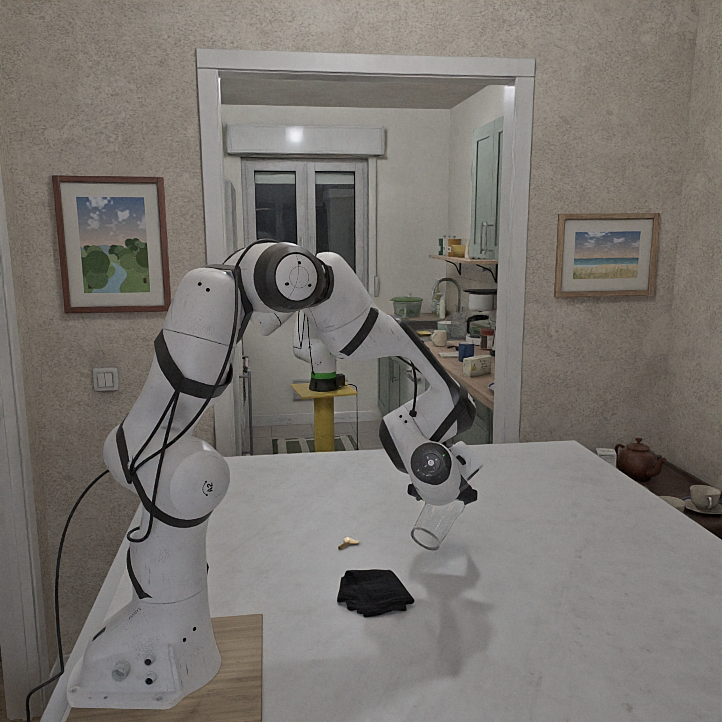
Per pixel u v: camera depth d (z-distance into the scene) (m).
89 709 0.999
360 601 1.277
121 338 2.340
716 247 2.357
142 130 2.230
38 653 2.302
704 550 1.500
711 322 2.393
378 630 1.204
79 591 2.481
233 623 1.206
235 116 5.227
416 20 2.291
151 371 1.005
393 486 1.868
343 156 5.396
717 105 2.336
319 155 5.368
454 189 5.395
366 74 2.298
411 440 1.188
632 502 1.758
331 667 1.104
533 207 2.465
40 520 2.353
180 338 0.984
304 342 3.603
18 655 2.273
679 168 2.518
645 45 2.418
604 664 1.112
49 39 2.145
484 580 1.371
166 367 0.980
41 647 2.301
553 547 1.512
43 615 2.325
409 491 1.413
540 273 2.515
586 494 1.810
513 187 2.432
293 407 5.709
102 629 1.053
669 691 1.050
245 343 5.553
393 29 2.286
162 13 2.177
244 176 5.387
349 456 2.116
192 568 1.019
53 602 2.474
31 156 2.197
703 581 1.371
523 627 1.212
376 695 1.039
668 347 2.643
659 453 2.722
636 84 2.438
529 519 1.656
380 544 1.527
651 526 1.618
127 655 1.010
